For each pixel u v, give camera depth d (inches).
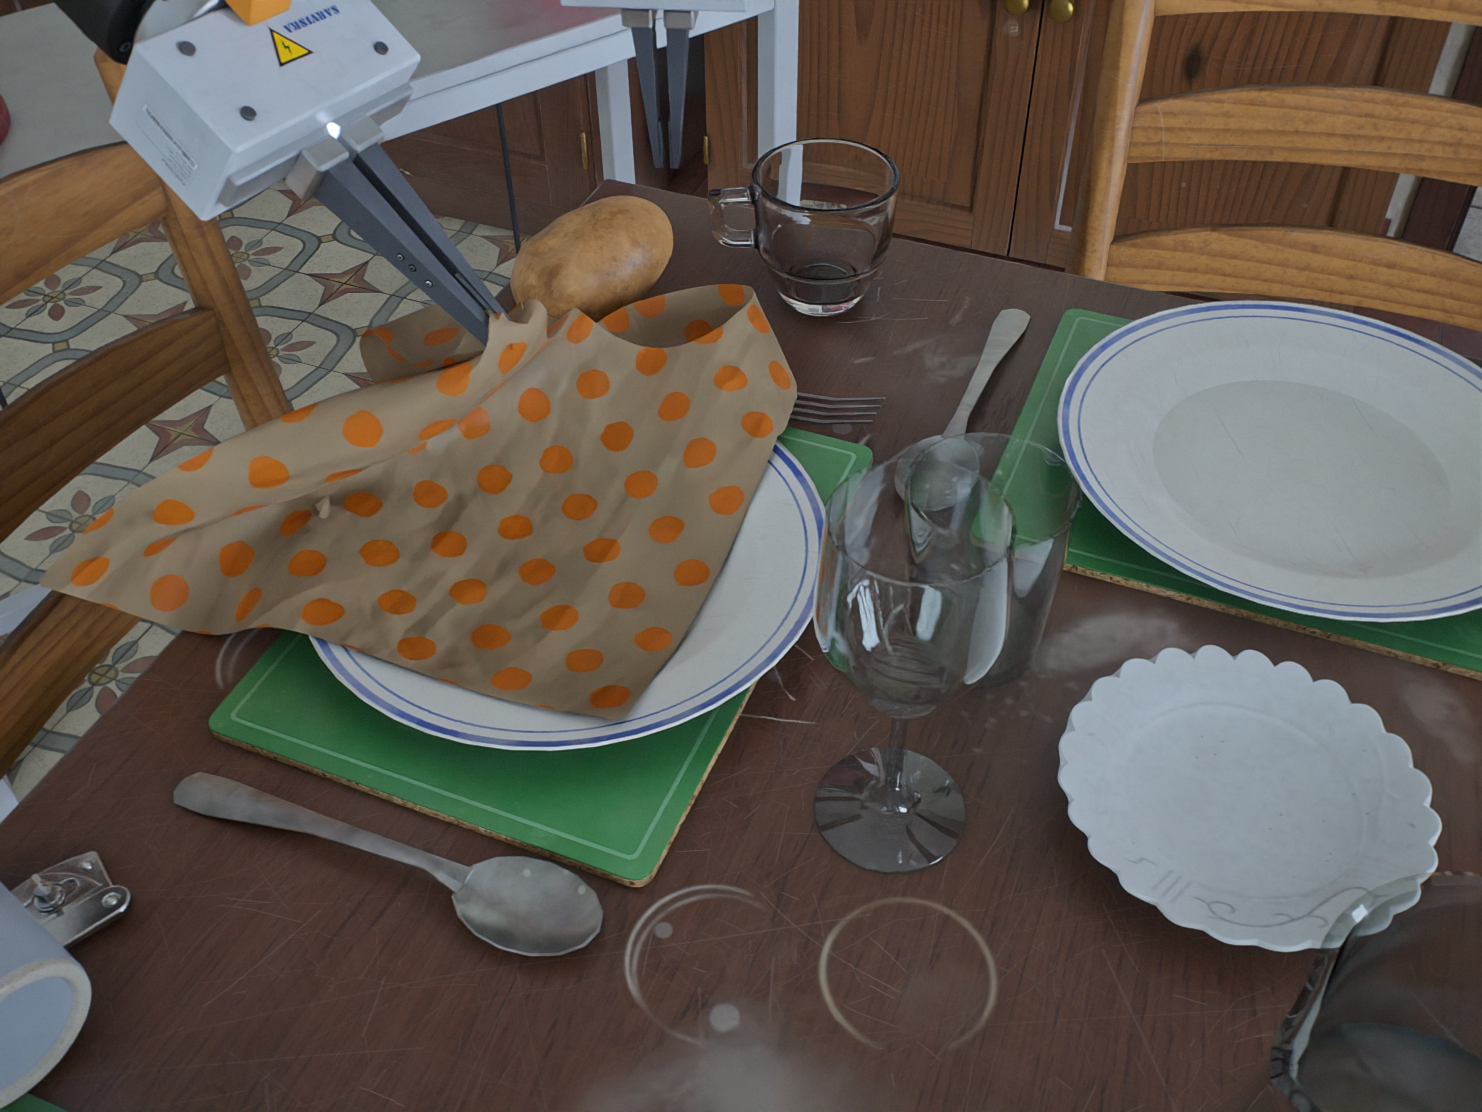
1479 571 26.14
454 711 23.94
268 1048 20.72
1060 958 21.64
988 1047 20.63
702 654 24.97
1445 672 25.67
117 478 75.63
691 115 97.47
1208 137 44.76
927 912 22.23
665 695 24.19
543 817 23.28
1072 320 33.16
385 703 23.96
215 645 26.39
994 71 76.56
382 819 23.58
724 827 23.40
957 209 82.97
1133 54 43.09
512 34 44.97
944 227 83.98
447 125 87.36
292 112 22.19
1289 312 31.89
